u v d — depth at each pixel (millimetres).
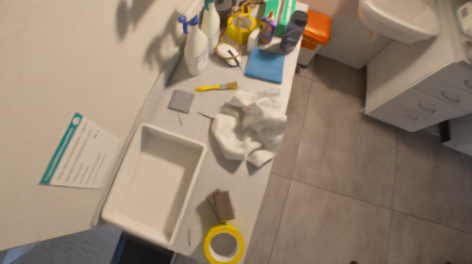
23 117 254
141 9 440
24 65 234
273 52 770
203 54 659
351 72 1831
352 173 1525
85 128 392
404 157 1594
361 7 999
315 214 1415
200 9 524
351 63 1820
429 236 1392
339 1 1319
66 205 394
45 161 314
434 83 1033
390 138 1641
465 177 1569
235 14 755
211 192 579
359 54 1686
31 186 296
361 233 1383
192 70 691
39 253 1046
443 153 1631
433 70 981
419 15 1060
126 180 587
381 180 1519
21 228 292
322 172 1515
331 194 1466
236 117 677
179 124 666
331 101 1713
